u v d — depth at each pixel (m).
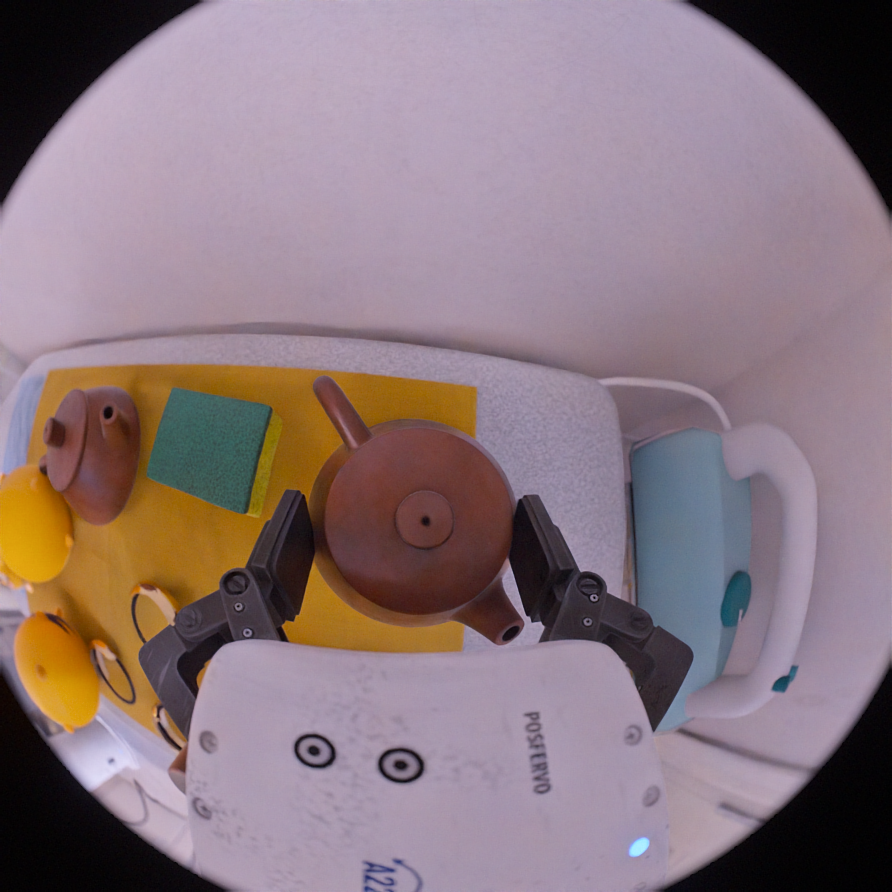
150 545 0.127
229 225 0.124
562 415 0.198
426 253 0.165
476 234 0.148
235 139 0.068
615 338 0.223
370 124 0.080
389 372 0.187
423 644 0.145
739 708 0.062
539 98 0.062
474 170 0.107
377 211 0.133
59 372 0.127
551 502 0.180
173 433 0.129
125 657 0.089
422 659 0.053
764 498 0.177
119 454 0.110
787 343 0.146
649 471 0.187
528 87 0.057
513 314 0.215
